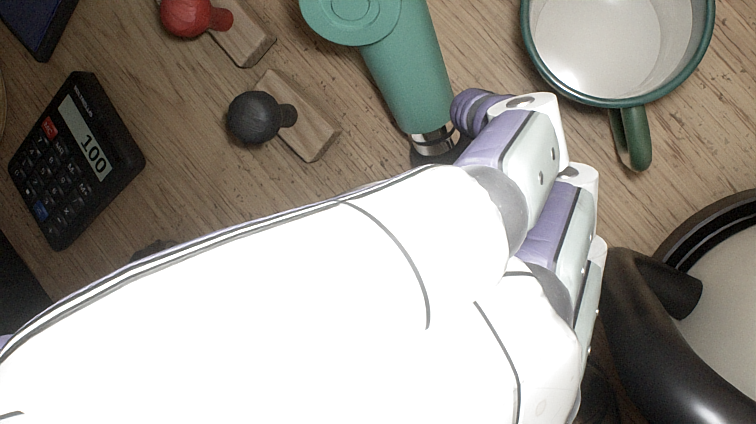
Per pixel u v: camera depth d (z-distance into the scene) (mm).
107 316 51
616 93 292
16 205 472
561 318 75
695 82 282
